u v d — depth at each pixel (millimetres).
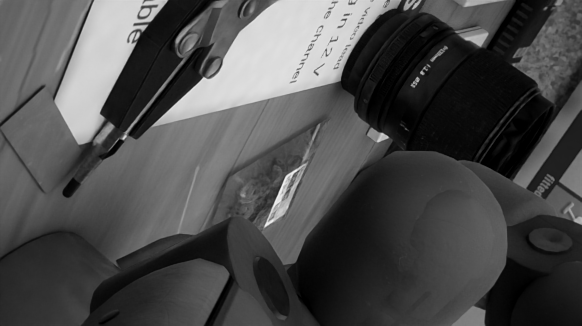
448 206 103
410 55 439
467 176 108
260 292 97
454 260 102
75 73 280
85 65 282
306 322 106
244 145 424
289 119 449
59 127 291
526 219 144
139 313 81
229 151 414
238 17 309
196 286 86
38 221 318
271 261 105
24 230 315
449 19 559
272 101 418
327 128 502
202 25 299
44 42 260
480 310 795
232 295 89
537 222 144
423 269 102
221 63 322
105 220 358
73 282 312
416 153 109
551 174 746
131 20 287
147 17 293
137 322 79
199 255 96
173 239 353
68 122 294
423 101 434
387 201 104
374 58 444
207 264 92
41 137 286
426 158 109
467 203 104
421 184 104
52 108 282
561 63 746
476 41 603
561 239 139
